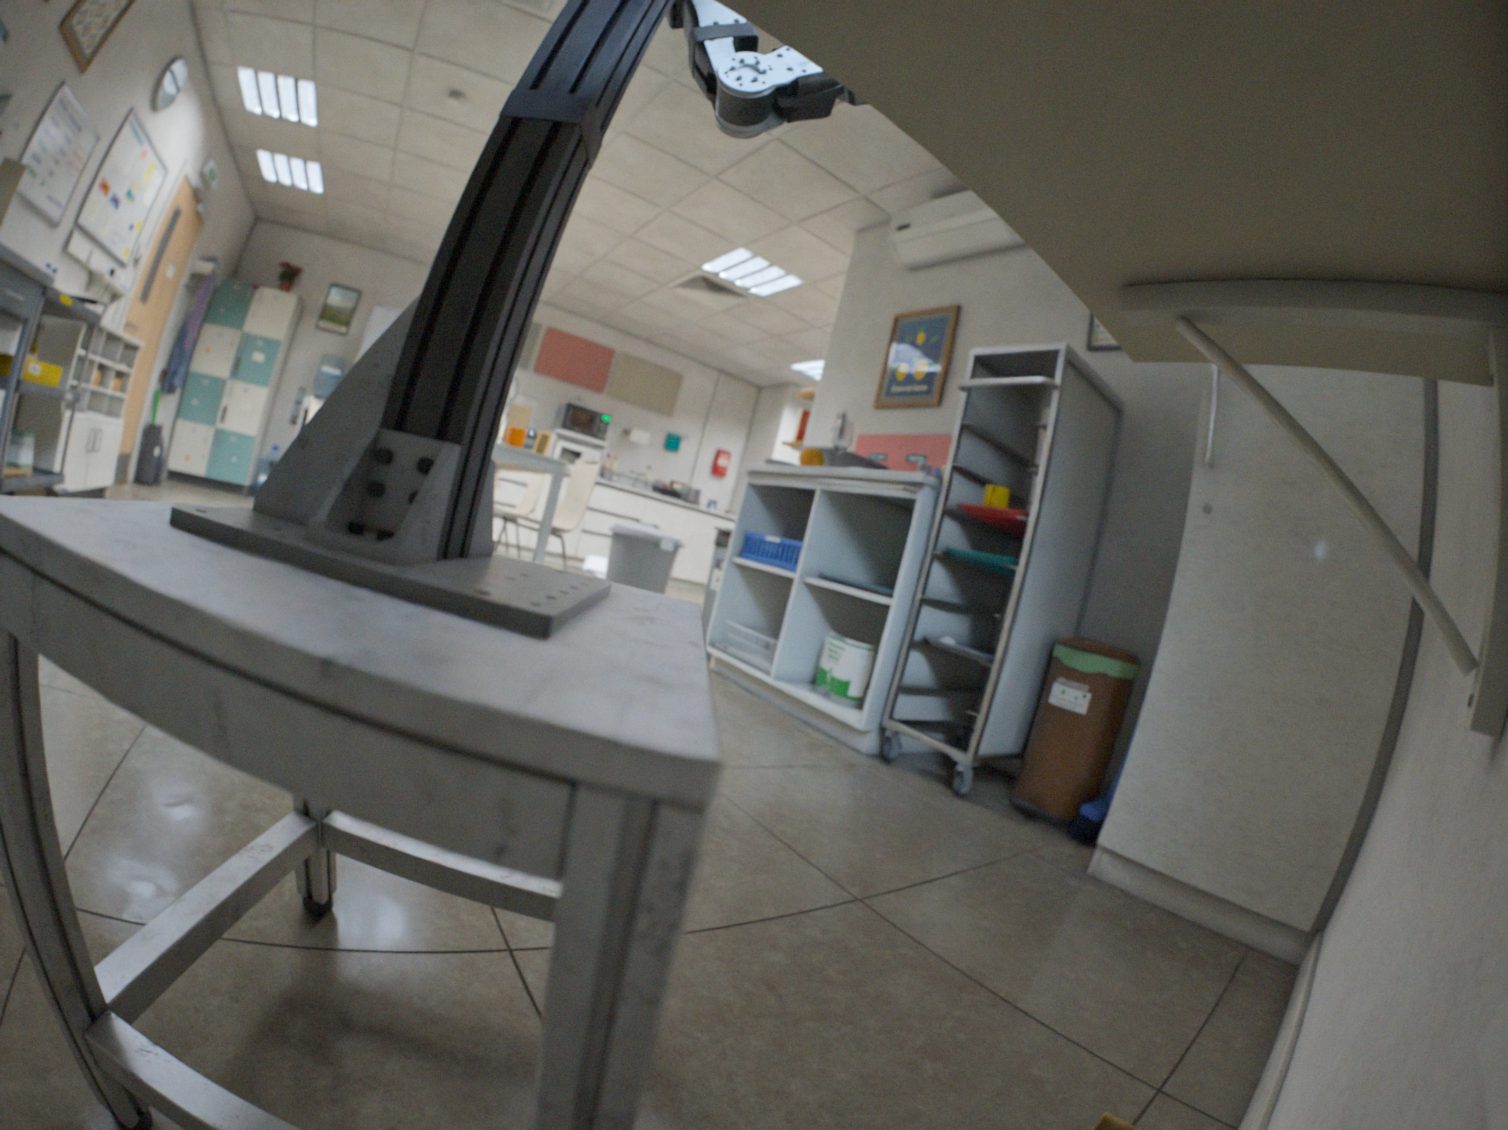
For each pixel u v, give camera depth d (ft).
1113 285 1.667
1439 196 0.597
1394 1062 0.504
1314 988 1.879
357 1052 1.254
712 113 8.010
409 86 7.353
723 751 5.434
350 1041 1.282
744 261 13.490
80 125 2.766
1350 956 1.449
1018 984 2.574
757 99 1.582
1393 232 0.796
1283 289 1.217
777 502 9.165
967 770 5.504
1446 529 1.979
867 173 8.887
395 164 10.160
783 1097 1.658
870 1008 2.270
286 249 13.433
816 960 2.583
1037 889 3.768
